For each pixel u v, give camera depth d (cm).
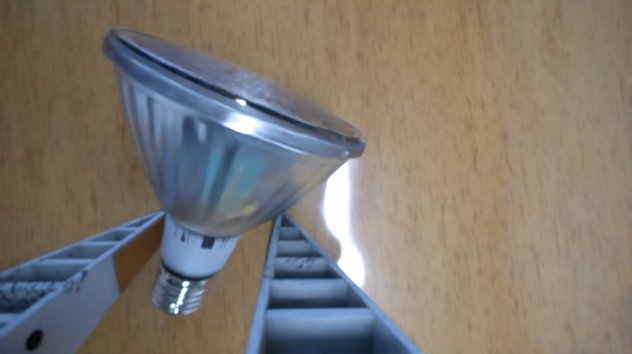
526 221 16.3
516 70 16.8
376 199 16.0
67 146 15.6
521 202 16.3
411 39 16.6
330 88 16.3
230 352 15.3
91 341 15.1
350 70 16.4
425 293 15.8
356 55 16.5
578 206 16.4
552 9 17.0
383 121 16.3
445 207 16.2
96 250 10.6
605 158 16.7
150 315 15.3
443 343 15.7
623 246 16.4
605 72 16.9
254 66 16.2
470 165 16.3
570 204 16.4
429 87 16.5
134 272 11.1
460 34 16.7
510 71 16.7
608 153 16.7
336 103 16.3
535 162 16.5
